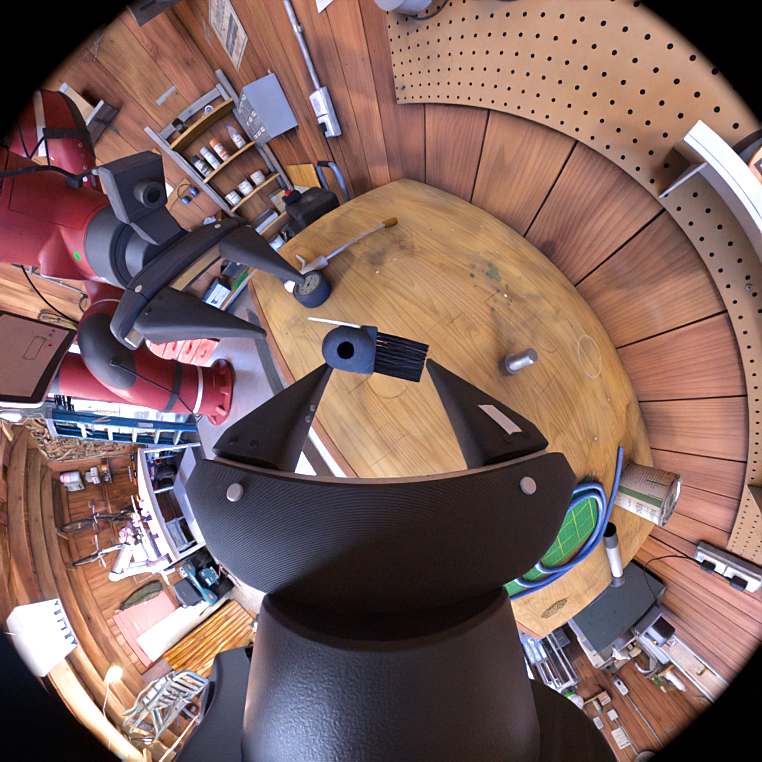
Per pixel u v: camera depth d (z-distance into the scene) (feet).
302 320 0.914
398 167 0.942
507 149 0.303
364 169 1.187
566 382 0.632
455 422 0.257
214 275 3.834
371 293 0.862
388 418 0.771
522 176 0.397
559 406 0.629
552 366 0.659
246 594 3.598
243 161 1.460
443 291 0.801
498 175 0.501
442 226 0.860
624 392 0.504
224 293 3.891
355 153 0.978
